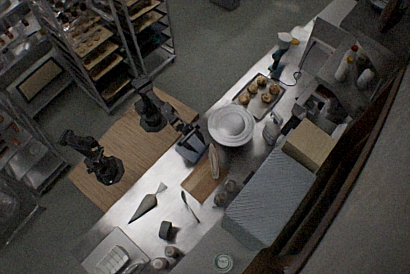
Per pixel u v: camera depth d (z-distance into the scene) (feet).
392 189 1.013
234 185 4.508
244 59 9.653
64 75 8.702
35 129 7.245
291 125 5.083
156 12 7.578
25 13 10.944
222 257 3.600
